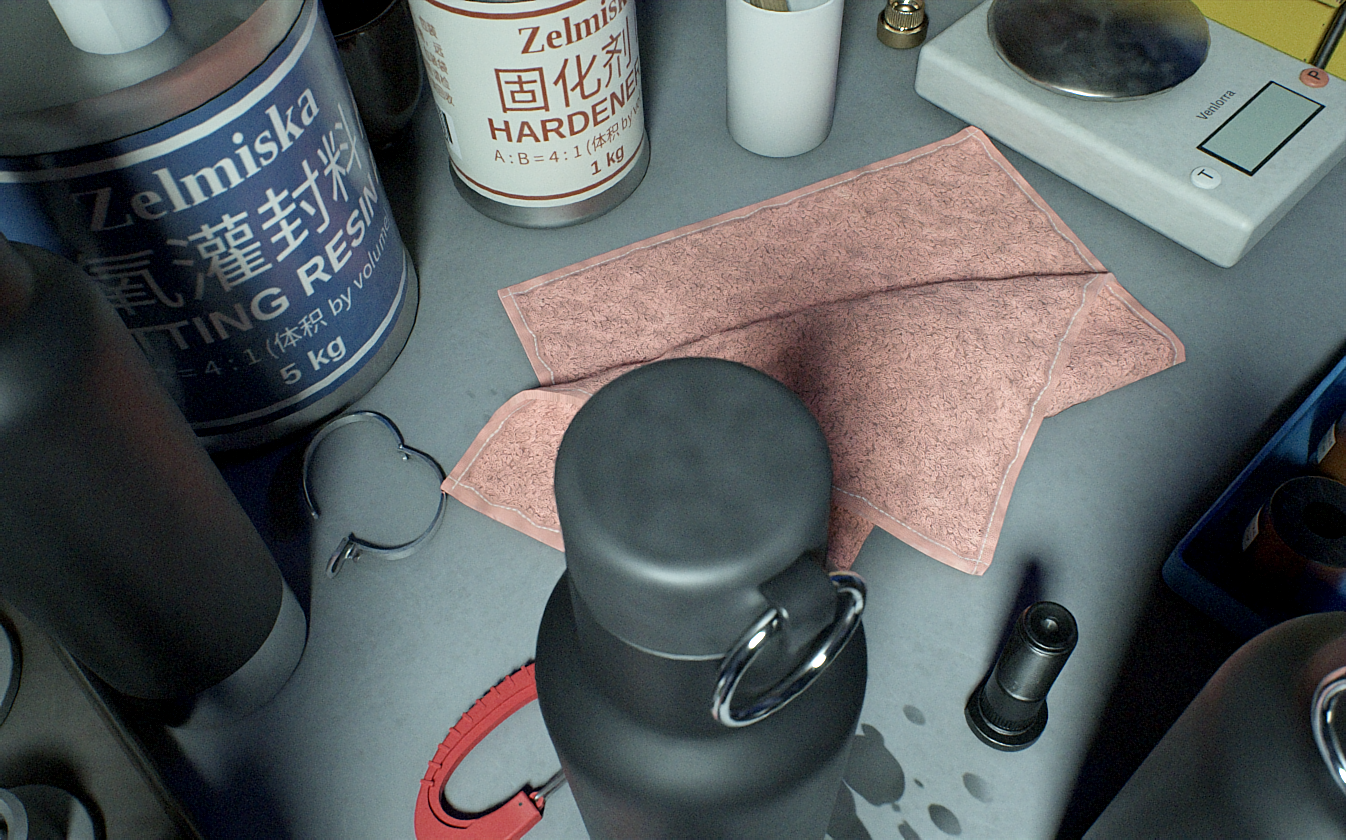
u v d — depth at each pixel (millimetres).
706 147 625
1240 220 532
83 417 299
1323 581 429
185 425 355
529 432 503
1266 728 224
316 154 438
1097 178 576
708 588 175
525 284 561
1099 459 499
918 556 472
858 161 616
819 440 190
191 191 400
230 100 390
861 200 592
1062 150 582
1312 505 437
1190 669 441
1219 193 541
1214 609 445
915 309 509
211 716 422
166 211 401
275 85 405
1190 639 448
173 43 380
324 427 510
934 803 412
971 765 420
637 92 571
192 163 394
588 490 184
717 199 601
